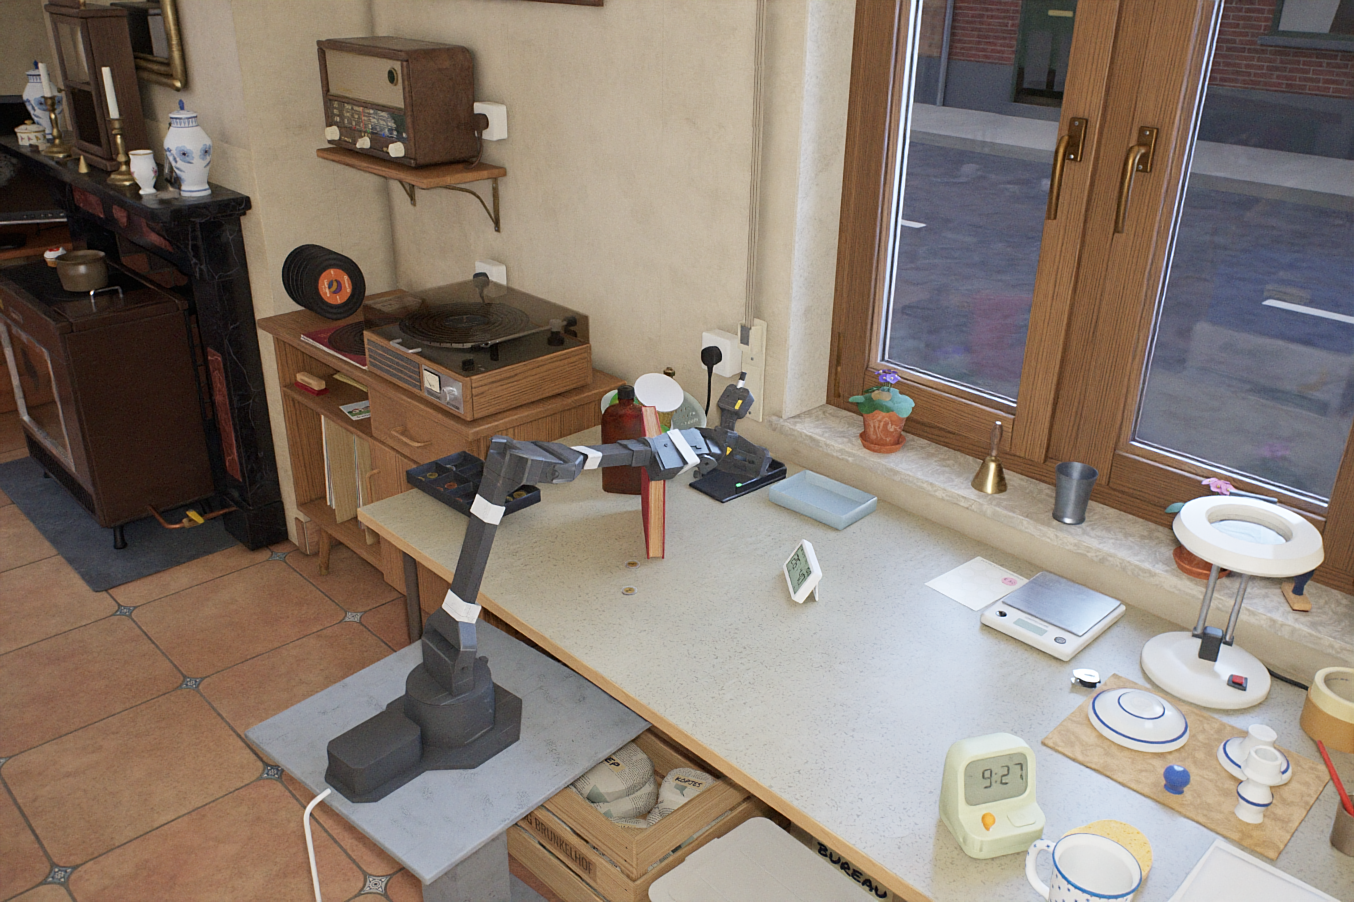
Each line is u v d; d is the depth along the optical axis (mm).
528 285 2853
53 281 3463
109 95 3058
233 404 3256
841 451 2208
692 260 2391
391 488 2731
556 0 2443
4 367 4306
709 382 2377
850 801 1411
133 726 2685
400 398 2542
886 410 2112
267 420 3339
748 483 2169
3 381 4318
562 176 2631
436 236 3106
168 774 2536
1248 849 1346
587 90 2483
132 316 3223
